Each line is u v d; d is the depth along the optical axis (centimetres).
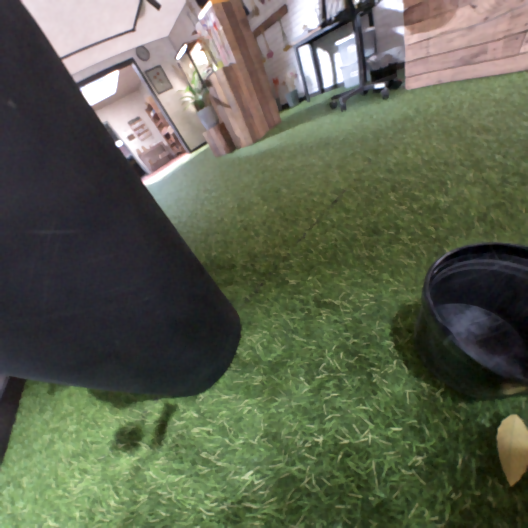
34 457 38.0
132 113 609.8
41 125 10.8
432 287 21.7
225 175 138.5
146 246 19.1
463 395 19.6
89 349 16.0
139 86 574.1
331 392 26.8
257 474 23.2
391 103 103.8
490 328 21.7
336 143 92.8
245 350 37.3
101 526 23.7
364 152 73.4
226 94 154.4
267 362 33.6
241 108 162.2
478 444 16.4
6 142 9.1
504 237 28.9
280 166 101.0
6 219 9.8
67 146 12.6
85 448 34.7
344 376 27.5
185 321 24.1
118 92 524.0
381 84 111.1
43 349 13.5
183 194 155.1
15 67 9.2
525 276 17.2
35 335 12.7
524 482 13.0
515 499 12.8
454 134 56.0
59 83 12.3
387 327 29.4
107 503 25.9
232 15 136.1
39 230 11.3
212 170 176.2
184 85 407.3
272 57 263.0
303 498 19.4
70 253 13.1
